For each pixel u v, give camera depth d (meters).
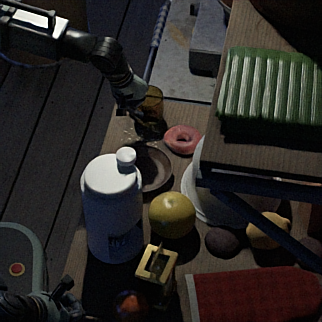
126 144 2.174
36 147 3.324
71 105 3.468
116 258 1.932
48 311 1.501
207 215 2.013
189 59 2.389
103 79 3.584
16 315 1.401
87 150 3.314
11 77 3.577
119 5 3.870
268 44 1.606
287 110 1.470
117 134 2.196
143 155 2.142
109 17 3.817
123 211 1.807
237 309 1.841
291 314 1.835
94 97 3.496
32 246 2.706
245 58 1.554
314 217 1.949
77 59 1.924
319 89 1.502
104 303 1.876
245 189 1.419
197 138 2.148
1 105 3.473
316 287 1.876
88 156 3.294
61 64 3.622
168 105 2.261
